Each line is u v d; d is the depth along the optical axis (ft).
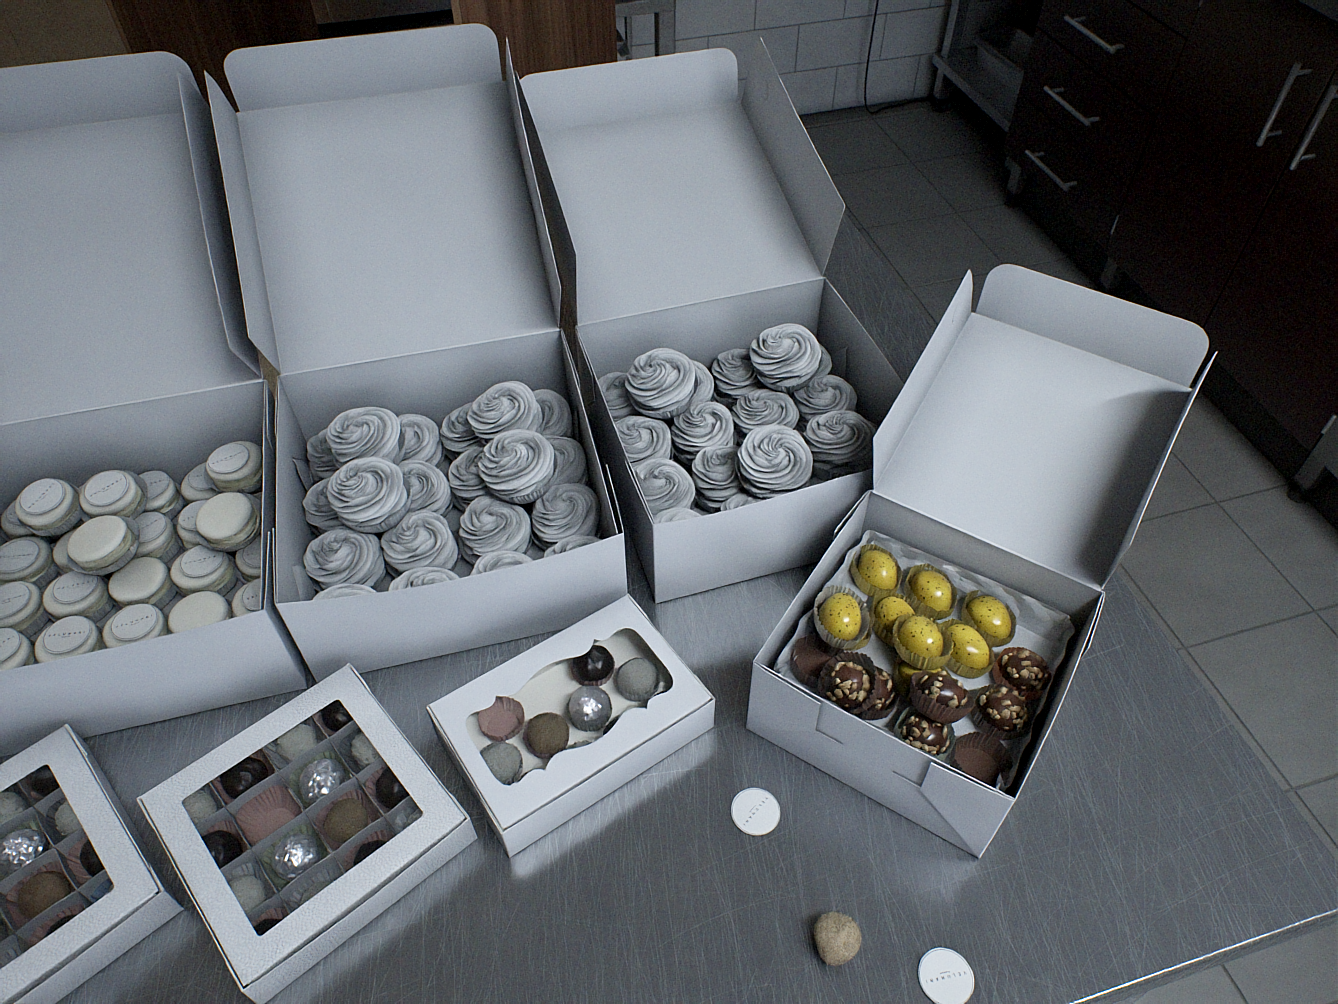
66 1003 2.010
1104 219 7.962
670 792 2.319
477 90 3.016
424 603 2.353
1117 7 7.315
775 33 9.919
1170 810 2.289
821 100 10.626
